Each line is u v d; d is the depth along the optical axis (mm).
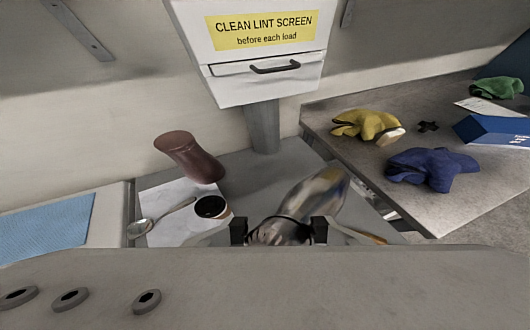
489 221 1198
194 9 178
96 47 268
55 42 252
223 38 210
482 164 477
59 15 229
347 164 499
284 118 606
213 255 61
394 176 417
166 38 295
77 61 279
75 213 426
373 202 1097
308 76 311
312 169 526
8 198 463
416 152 418
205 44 209
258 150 557
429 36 523
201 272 53
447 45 592
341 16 373
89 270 54
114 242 382
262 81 284
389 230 399
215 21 193
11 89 278
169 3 171
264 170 524
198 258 60
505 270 54
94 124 377
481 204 394
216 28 199
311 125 605
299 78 307
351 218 419
